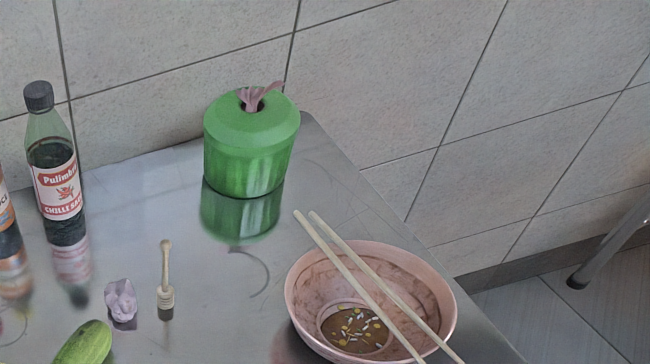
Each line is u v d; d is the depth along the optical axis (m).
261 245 0.753
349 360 0.587
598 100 1.082
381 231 0.739
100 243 0.792
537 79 1.003
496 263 1.433
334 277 0.682
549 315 1.459
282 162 0.767
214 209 0.798
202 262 0.750
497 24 0.898
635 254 1.523
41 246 0.804
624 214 1.402
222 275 0.734
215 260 0.749
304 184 0.801
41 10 0.701
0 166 0.738
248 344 0.674
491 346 0.636
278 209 0.783
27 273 0.780
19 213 0.846
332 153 0.827
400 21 0.847
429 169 1.108
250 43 0.808
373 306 0.604
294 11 0.790
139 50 0.772
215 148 0.763
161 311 0.716
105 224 0.811
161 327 0.703
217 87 0.847
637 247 1.533
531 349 1.416
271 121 0.730
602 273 1.504
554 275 1.518
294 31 0.814
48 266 0.782
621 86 1.069
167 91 0.830
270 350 0.666
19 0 0.686
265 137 0.726
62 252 0.792
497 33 0.909
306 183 0.802
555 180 1.234
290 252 0.740
